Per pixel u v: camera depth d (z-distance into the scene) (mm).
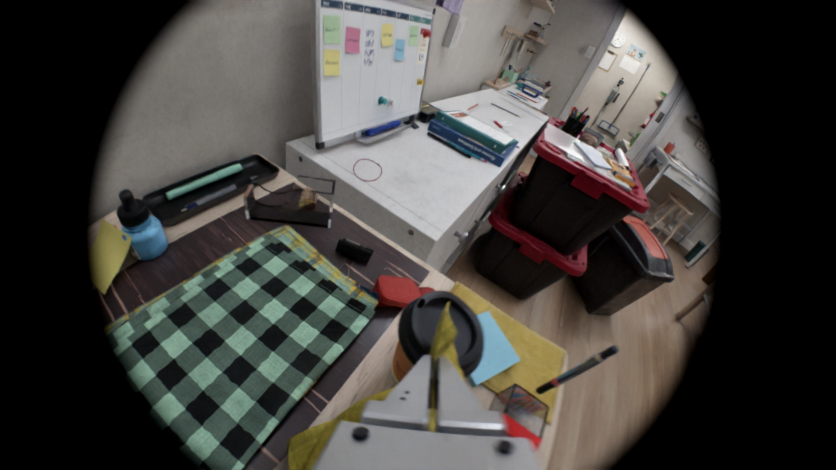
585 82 2511
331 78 507
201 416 208
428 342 218
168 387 214
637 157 2584
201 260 335
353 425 99
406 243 523
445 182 636
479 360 231
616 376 1240
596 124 4363
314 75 475
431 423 254
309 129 669
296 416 247
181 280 308
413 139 760
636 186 1002
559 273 1208
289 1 431
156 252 313
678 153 2341
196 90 392
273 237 374
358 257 399
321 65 474
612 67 3831
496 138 798
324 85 501
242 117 494
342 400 271
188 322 262
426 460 83
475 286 1438
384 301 342
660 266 1226
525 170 2756
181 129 406
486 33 1283
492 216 1248
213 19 347
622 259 1352
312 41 442
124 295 270
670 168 2054
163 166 411
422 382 145
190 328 258
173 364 230
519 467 78
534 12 1810
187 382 223
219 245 359
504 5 1265
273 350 270
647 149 2486
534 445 240
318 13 416
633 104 3919
